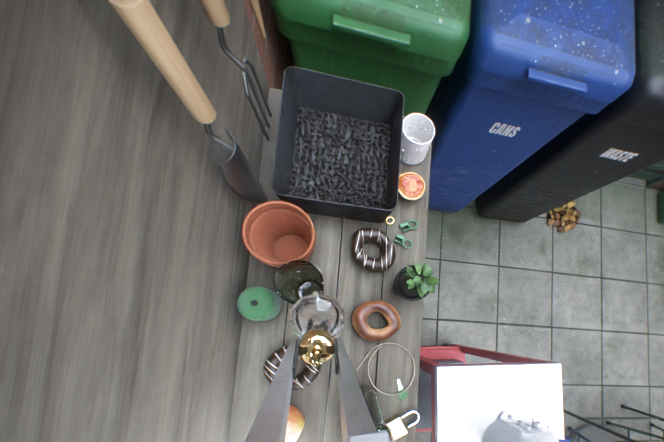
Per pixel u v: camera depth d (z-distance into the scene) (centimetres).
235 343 50.3
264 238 50.2
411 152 58.0
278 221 49.9
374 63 64.4
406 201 61.6
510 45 57.8
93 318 21.3
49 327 18.2
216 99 36.8
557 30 59.0
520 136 86.3
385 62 62.3
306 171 57.2
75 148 18.9
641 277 180.7
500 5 57.3
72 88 18.4
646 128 79.0
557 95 68.1
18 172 15.8
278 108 57.6
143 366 27.2
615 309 174.5
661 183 182.7
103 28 20.2
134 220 24.6
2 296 15.6
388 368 57.8
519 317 160.4
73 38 18.2
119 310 23.7
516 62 60.0
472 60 62.4
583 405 164.3
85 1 18.8
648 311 179.7
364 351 57.1
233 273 46.9
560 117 77.1
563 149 93.2
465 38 57.3
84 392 21.1
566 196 124.6
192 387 36.7
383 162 60.8
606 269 175.5
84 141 19.5
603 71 62.3
